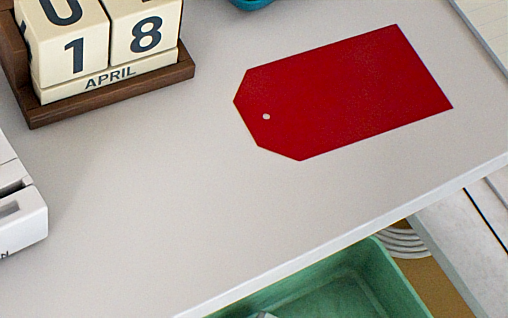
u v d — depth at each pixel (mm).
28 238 520
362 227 533
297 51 594
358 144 559
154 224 536
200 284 517
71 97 566
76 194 547
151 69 574
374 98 574
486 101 572
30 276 522
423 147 557
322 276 1129
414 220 1123
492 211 1114
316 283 1133
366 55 591
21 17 544
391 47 594
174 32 558
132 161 557
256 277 518
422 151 555
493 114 567
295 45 596
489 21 598
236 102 575
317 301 1124
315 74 584
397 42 596
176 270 522
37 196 510
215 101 577
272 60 591
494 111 568
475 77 581
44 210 507
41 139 566
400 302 1072
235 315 1095
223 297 517
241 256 525
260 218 536
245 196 543
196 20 608
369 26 603
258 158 556
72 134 567
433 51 592
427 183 544
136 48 557
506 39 590
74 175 553
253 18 608
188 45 598
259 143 560
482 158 552
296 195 543
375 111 570
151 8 536
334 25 604
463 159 552
